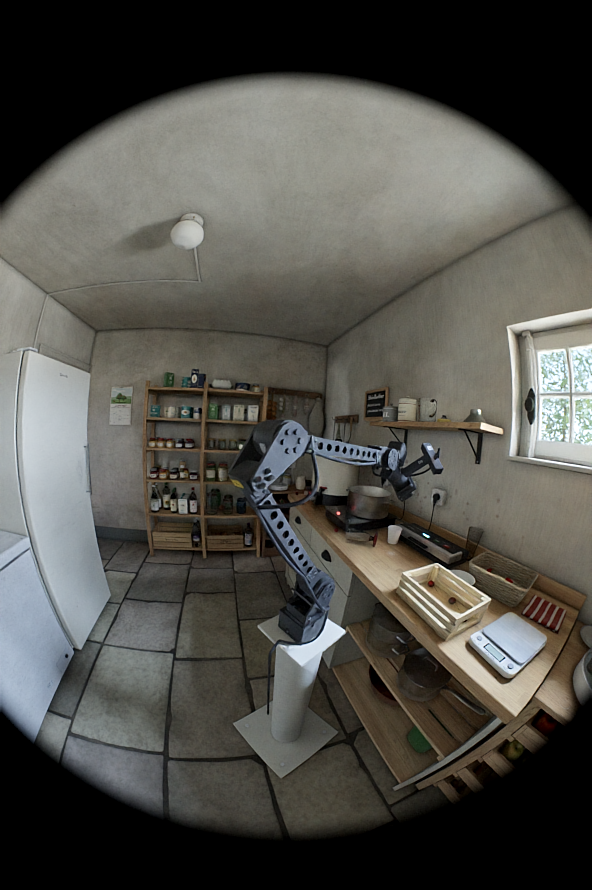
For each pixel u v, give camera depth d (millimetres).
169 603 1465
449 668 340
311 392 2601
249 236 906
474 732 265
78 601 884
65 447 941
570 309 353
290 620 503
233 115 209
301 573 458
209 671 949
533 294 487
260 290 1486
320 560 1231
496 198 331
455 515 984
